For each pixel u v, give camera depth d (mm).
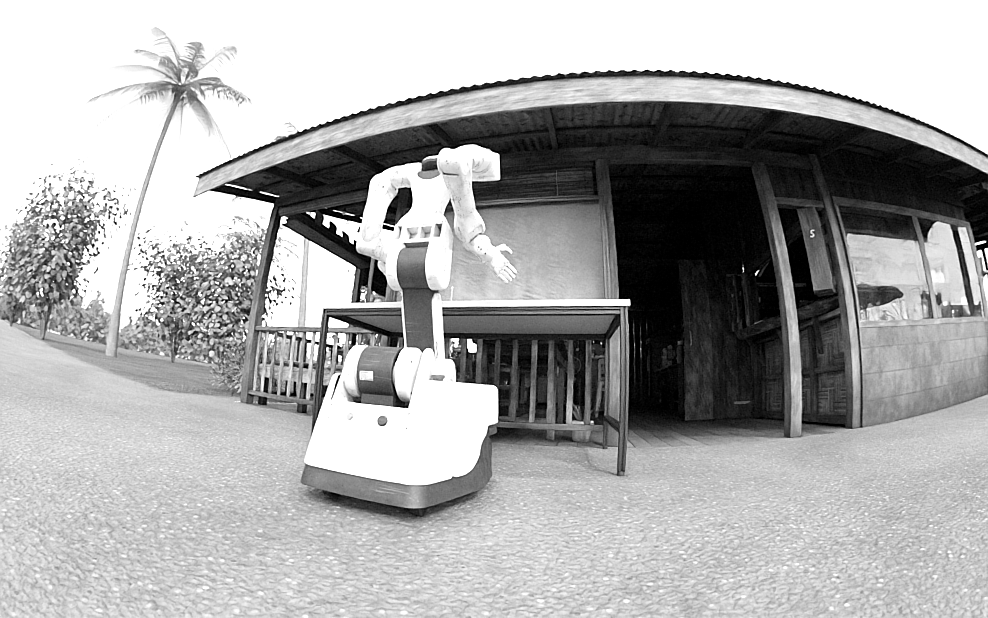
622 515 893
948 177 1455
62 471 452
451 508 969
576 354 8887
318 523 731
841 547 395
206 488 763
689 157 2458
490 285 2591
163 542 421
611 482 1280
